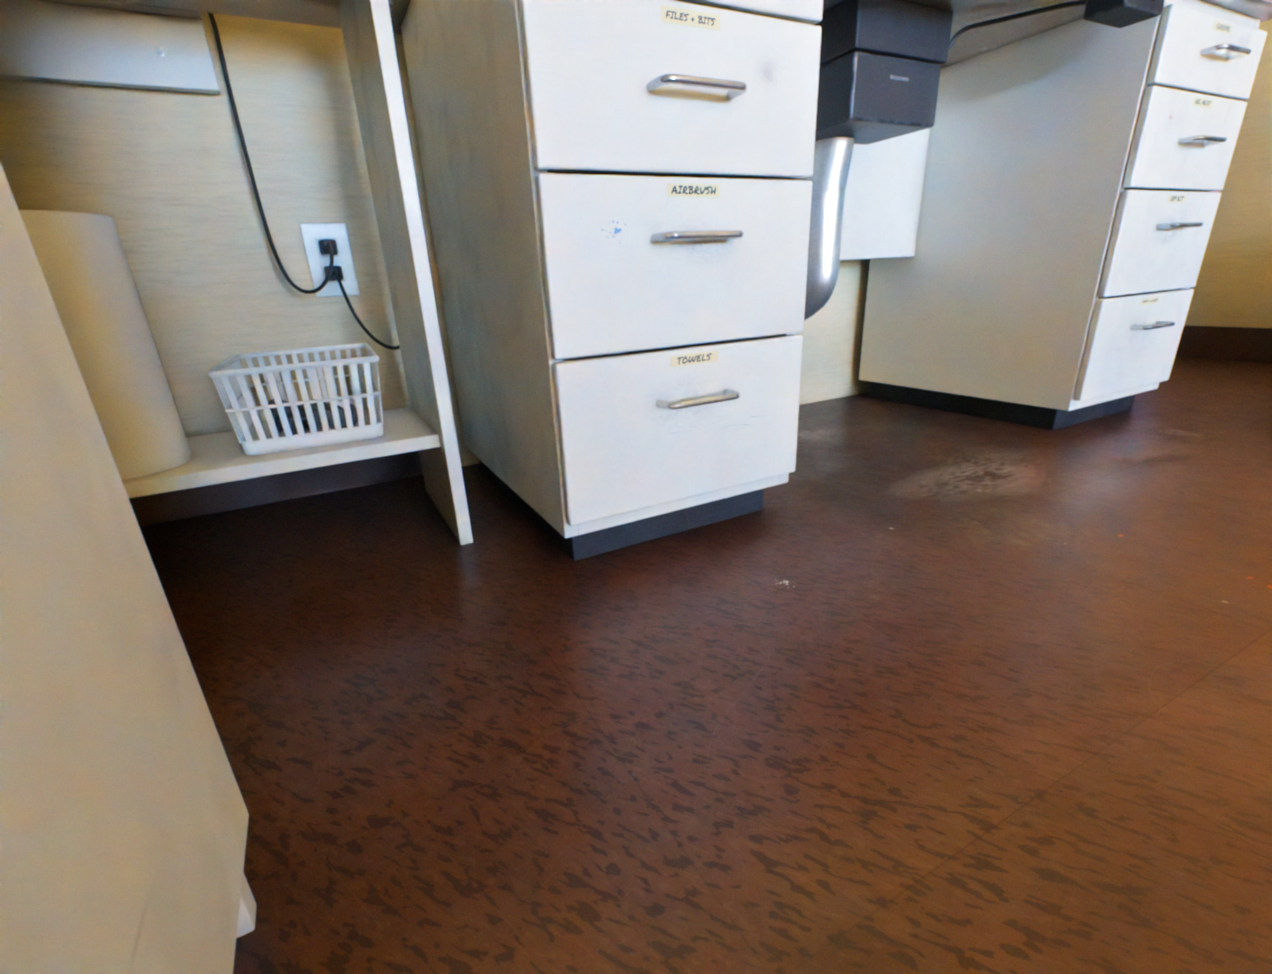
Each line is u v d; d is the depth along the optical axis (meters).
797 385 0.795
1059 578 0.662
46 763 0.150
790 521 0.851
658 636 0.596
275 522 0.956
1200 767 0.412
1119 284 1.091
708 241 0.667
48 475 0.185
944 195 1.300
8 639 0.146
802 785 0.415
